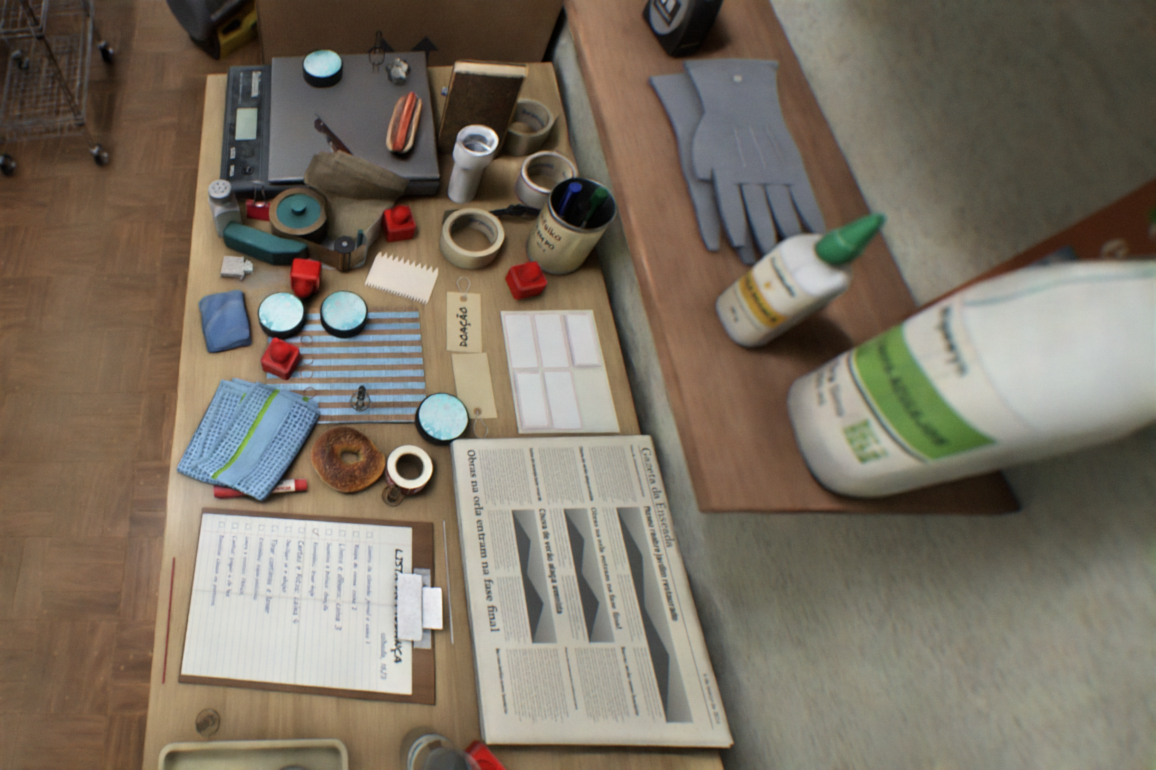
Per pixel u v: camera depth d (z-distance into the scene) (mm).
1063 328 303
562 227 902
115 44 2388
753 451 459
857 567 568
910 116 516
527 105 1098
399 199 1075
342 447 871
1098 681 400
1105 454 394
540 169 1071
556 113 1141
